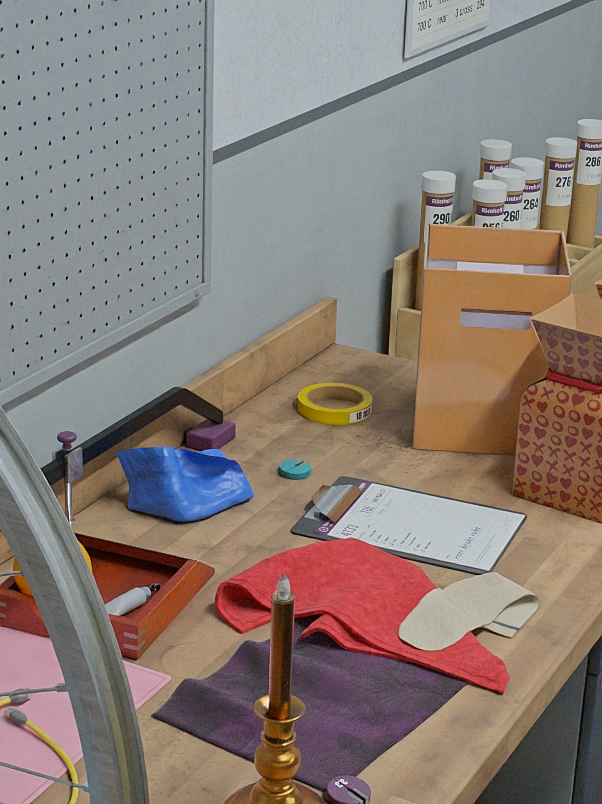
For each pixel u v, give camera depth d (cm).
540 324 202.1
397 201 270.6
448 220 265.5
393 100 261.2
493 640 180.5
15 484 79.8
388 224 269.4
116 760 82.6
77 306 194.9
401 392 240.1
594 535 202.8
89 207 192.7
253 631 180.6
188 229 212.8
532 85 312.2
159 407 208.2
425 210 265.0
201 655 175.9
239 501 206.1
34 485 80.3
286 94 231.0
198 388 222.5
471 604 186.1
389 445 224.0
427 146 276.3
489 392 219.1
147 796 83.6
